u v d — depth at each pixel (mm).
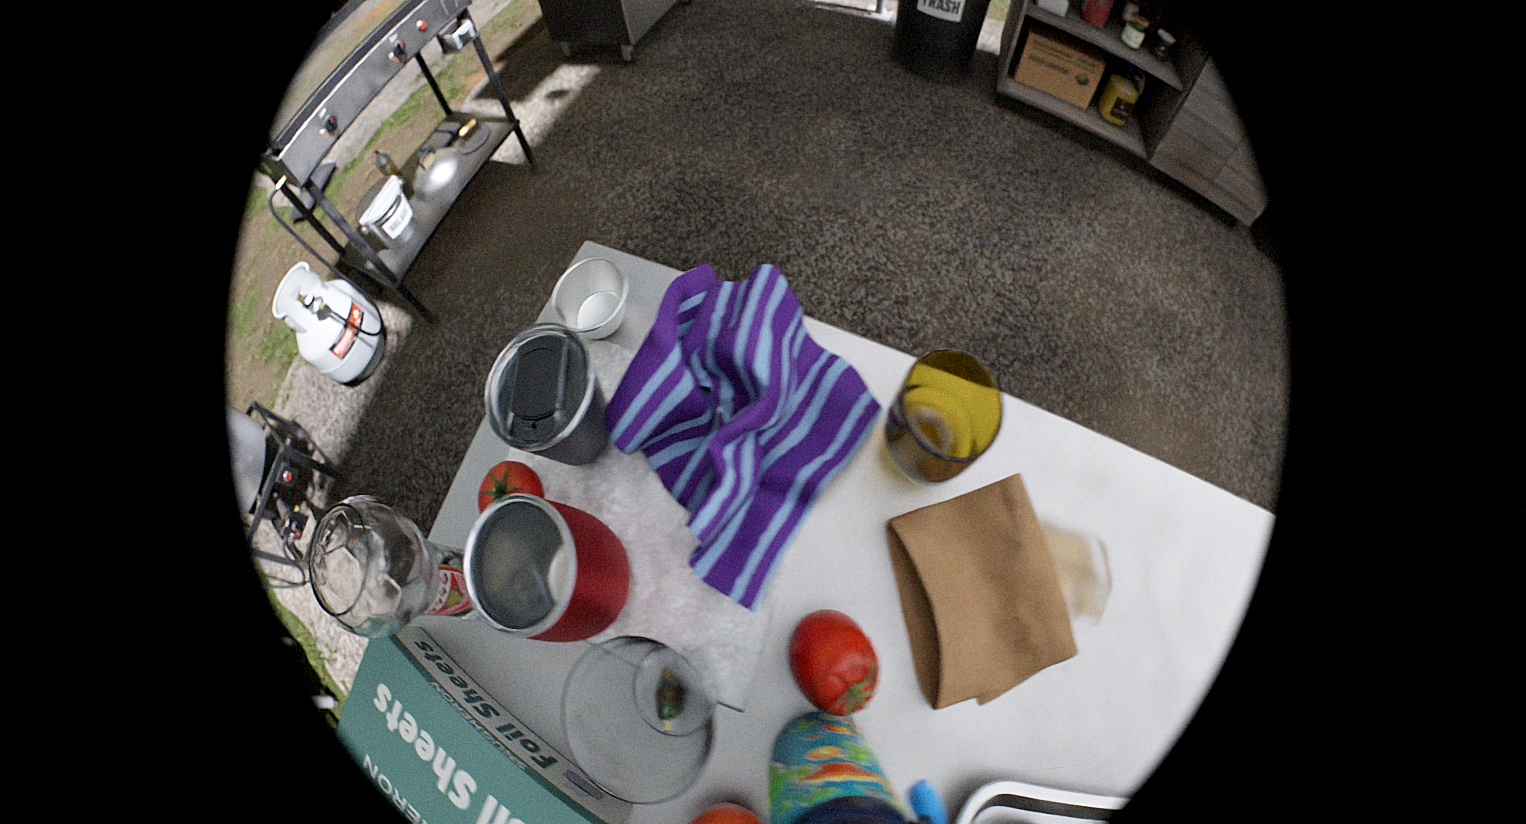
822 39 2127
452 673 300
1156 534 330
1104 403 1301
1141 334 1390
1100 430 1268
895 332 1439
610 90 2041
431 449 1358
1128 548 329
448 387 1447
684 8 2349
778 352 364
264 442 1023
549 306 457
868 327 1451
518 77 2197
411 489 1304
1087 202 1641
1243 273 1483
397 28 971
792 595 341
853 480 373
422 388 1452
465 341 1517
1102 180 1694
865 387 392
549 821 226
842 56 2055
